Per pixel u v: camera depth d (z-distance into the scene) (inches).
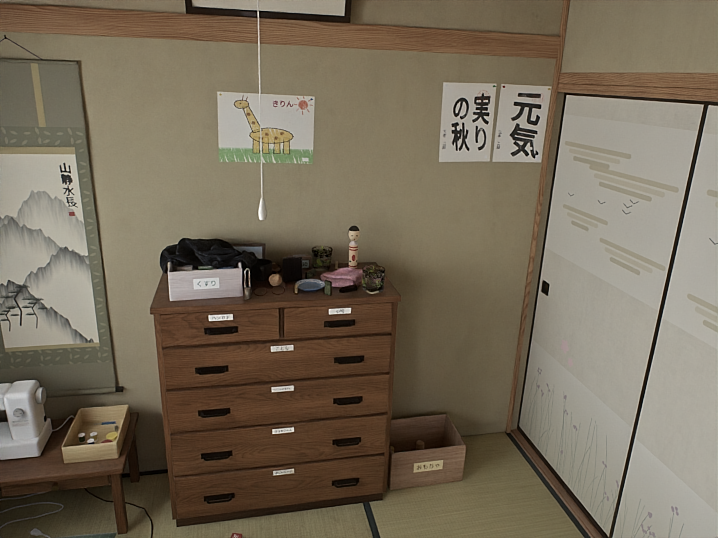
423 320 105.92
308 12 83.26
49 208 84.88
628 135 82.00
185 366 80.53
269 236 94.16
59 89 80.10
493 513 96.16
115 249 89.26
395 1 86.74
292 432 88.02
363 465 93.11
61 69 79.38
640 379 81.35
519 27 92.30
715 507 67.44
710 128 66.28
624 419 85.10
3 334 89.19
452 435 107.10
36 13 76.37
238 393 83.77
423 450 99.46
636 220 81.00
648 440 78.45
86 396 95.95
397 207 97.58
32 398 83.51
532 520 94.92
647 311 79.46
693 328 69.88
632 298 82.44
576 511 96.74
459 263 103.76
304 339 83.94
